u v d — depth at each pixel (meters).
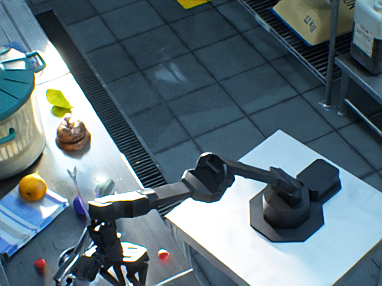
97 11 4.169
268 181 1.814
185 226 1.993
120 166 2.041
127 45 3.913
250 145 3.289
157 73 3.719
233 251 1.919
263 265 1.880
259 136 3.327
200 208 2.035
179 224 2.000
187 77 3.677
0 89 1.894
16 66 1.971
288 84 3.574
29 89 1.914
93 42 3.956
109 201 1.511
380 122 3.330
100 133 2.146
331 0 3.527
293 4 3.562
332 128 3.326
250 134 3.341
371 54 2.996
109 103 3.582
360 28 2.998
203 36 3.917
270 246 1.922
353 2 3.502
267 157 2.157
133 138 3.385
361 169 3.131
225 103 3.510
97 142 2.119
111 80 3.708
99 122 2.181
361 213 1.978
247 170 1.728
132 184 1.987
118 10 4.160
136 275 1.770
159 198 1.575
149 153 3.304
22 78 1.936
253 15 3.796
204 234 1.968
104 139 2.126
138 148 3.352
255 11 4.045
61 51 3.922
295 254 1.897
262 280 1.848
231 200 2.047
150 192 1.582
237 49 3.810
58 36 4.023
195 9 4.107
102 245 1.504
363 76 3.064
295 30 3.533
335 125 3.339
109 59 3.836
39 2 4.281
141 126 3.440
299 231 1.939
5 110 1.858
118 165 2.044
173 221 2.009
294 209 1.900
